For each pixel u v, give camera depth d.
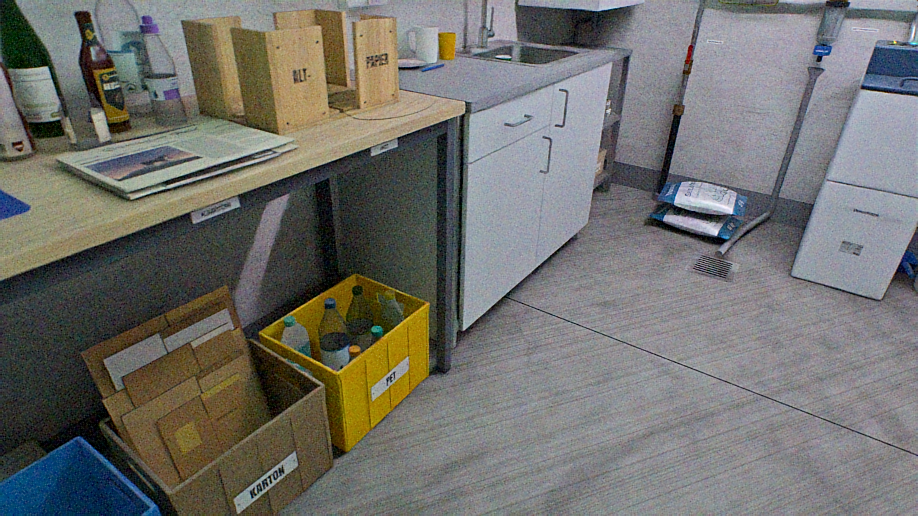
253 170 0.953
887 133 2.039
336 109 1.259
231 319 1.442
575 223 2.515
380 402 1.600
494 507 1.398
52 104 1.063
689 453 1.563
